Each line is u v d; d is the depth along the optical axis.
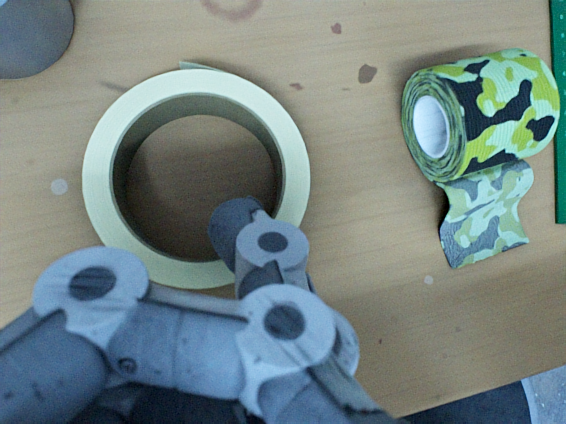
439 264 0.221
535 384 1.108
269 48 0.225
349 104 0.226
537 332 0.223
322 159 0.220
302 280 0.138
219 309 0.088
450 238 0.223
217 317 0.083
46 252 0.196
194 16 0.222
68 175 0.202
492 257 0.226
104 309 0.082
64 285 0.085
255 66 0.222
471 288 0.222
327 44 0.230
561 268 0.230
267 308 0.087
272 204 0.214
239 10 0.225
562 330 0.226
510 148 0.187
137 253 0.177
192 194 0.209
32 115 0.204
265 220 0.153
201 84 0.191
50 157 0.202
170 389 0.102
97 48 0.212
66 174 0.202
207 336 0.081
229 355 0.080
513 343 0.221
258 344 0.080
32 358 0.072
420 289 0.218
